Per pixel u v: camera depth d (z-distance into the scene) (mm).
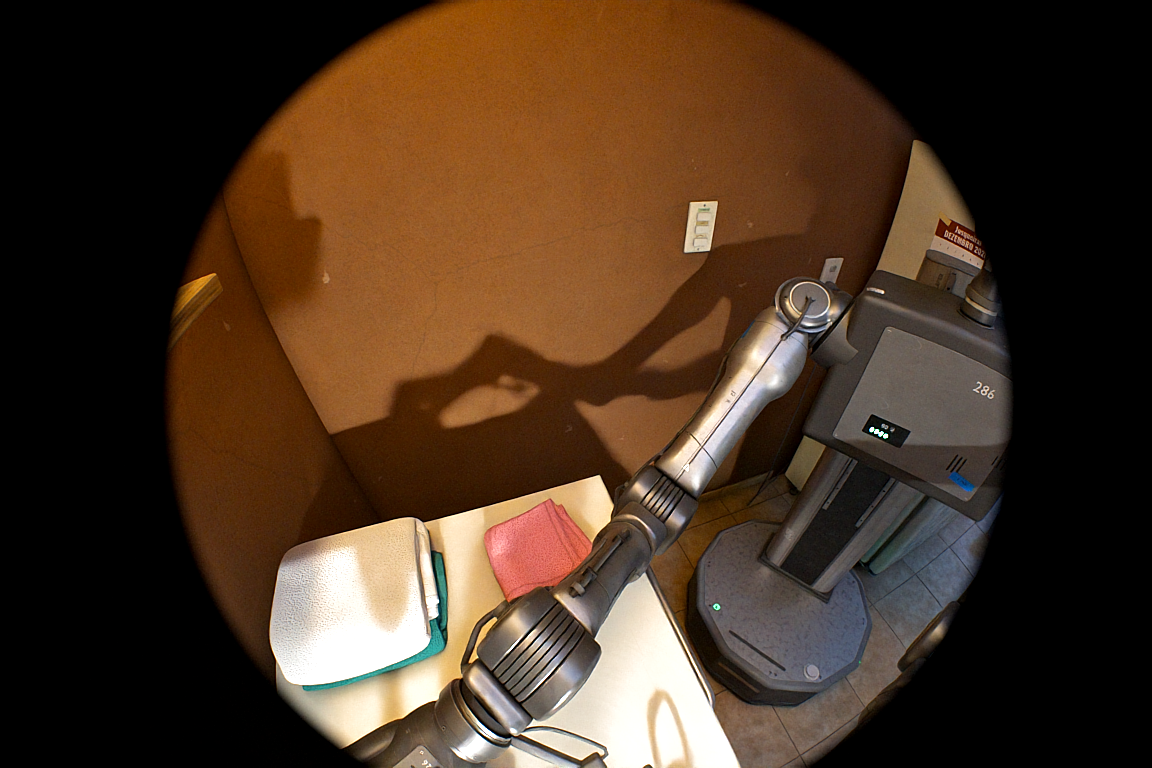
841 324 559
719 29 618
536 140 660
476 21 510
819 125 806
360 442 918
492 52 549
